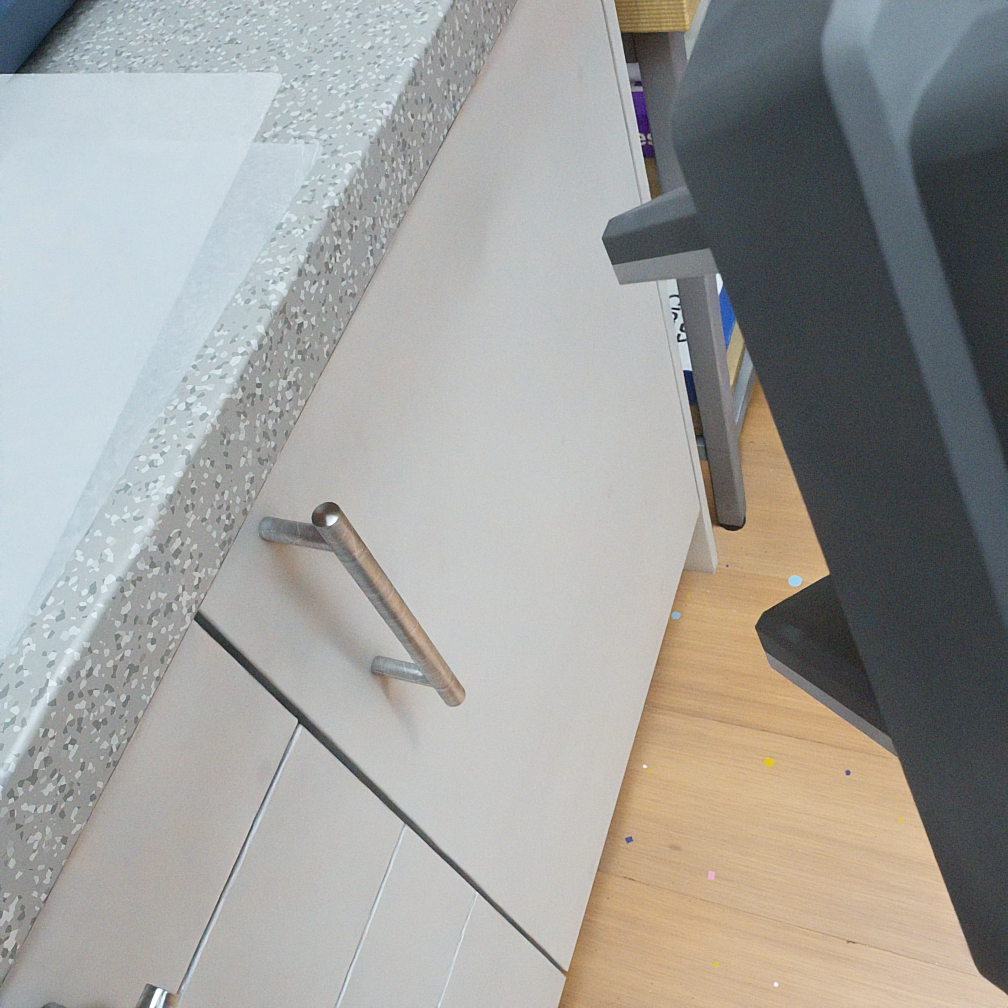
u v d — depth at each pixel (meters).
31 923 0.293
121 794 0.378
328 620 0.490
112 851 0.377
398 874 0.595
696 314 1.016
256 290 0.360
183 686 0.401
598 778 0.944
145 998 0.347
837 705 0.146
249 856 0.457
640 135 1.432
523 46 0.596
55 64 0.485
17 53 0.475
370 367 0.493
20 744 0.282
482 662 0.664
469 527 0.618
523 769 0.761
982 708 0.086
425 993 0.654
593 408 0.792
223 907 0.445
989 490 0.075
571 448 0.760
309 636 0.477
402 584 0.552
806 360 0.085
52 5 0.486
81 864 0.364
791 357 0.087
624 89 0.758
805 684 0.155
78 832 0.304
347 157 0.389
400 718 0.571
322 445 0.465
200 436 0.330
